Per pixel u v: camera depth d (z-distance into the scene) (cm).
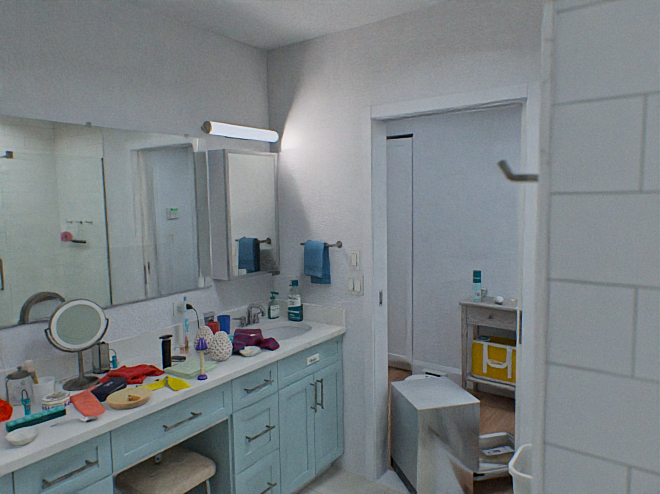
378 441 270.1
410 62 235.2
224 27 249.7
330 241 273.8
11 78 181.5
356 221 262.1
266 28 251.9
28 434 150.7
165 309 239.9
